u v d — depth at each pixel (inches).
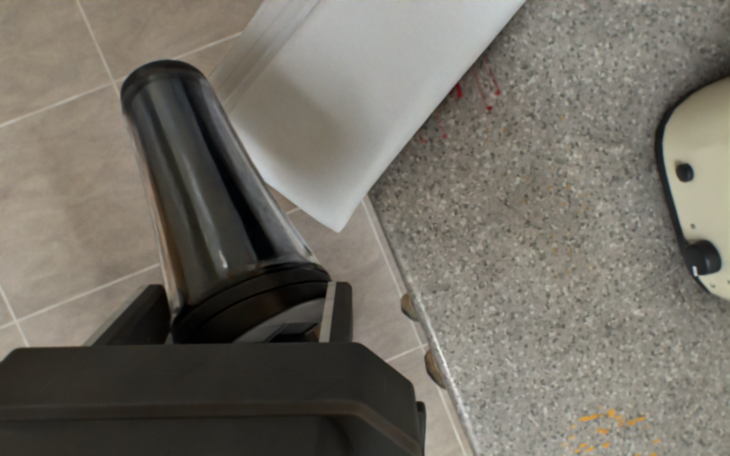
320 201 13.77
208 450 4.28
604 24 14.91
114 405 4.61
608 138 15.13
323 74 12.83
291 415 4.61
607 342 15.53
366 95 13.05
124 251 49.51
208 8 48.54
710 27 15.10
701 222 13.86
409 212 14.92
